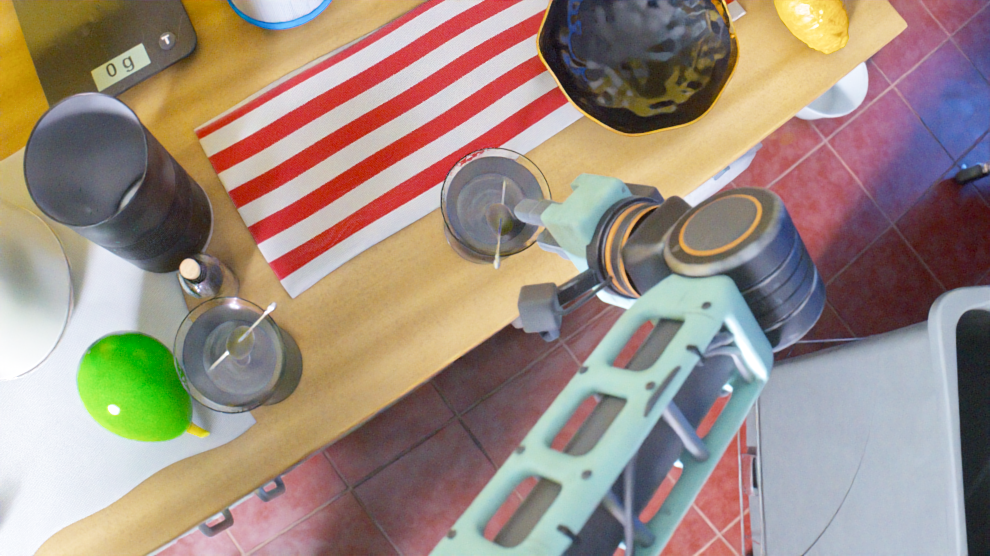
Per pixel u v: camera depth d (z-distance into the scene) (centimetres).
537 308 47.4
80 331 56.3
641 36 85.6
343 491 126.0
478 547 29.4
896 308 175.2
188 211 58.0
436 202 72.5
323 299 65.4
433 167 73.9
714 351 38.1
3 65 63.8
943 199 191.8
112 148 57.2
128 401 48.5
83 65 65.4
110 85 65.5
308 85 73.5
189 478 54.1
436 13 81.0
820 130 191.0
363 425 133.0
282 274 64.8
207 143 67.8
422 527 127.2
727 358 39.5
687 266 42.2
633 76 83.2
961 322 106.4
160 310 59.9
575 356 151.4
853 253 178.7
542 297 47.7
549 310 47.5
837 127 192.7
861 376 103.9
